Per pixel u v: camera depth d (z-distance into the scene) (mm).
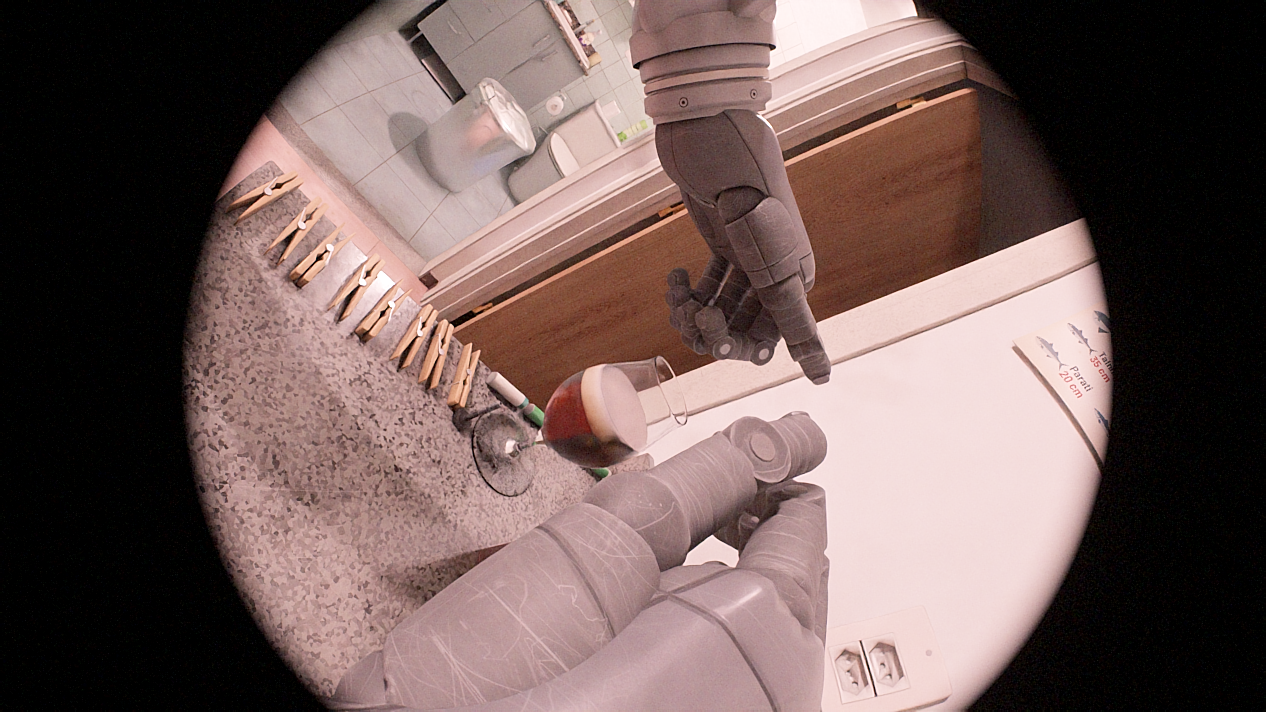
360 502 238
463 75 2224
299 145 1217
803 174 1229
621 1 2325
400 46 1995
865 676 297
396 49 1949
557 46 2163
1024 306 428
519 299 1508
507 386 404
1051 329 387
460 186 2027
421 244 1694
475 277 1480
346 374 260
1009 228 1563
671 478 76
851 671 305
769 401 522
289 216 251
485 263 1473
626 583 56
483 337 1627
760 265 187
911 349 471
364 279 294
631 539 62
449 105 2323
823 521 97
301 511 202
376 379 282
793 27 2457
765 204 178
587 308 1555
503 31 2077
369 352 284
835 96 1102
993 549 310
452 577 278
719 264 256
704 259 1432
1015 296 441
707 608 56
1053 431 337
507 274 1470
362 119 1565
